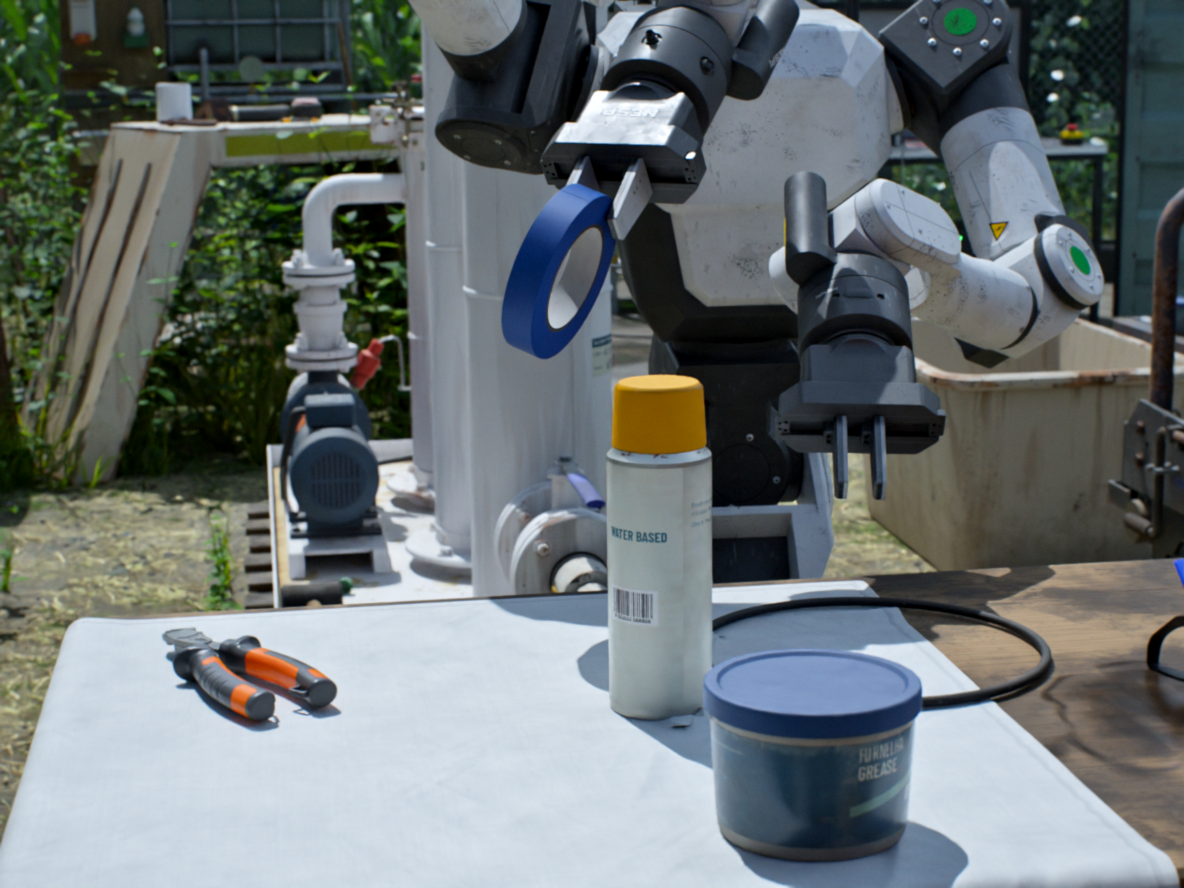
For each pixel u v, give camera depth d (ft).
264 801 3.893
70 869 3.585
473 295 10.672
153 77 29.937
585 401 10.703
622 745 4.168
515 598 5.245
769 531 6.731
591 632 4.943
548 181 5.182
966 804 3.830
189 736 4.256
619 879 3.515
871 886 3.464
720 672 3.726
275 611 5.168
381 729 4.283
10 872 3.552
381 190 14.782
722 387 6.699
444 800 3.886
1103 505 15.829
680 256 6.493
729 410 6.725
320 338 14.878
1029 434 15.559
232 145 20.234
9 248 24.441
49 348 21.148
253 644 4.660
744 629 4.951
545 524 9.809
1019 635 4.881
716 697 3.599
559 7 6.436
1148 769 3.997
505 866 3.577
